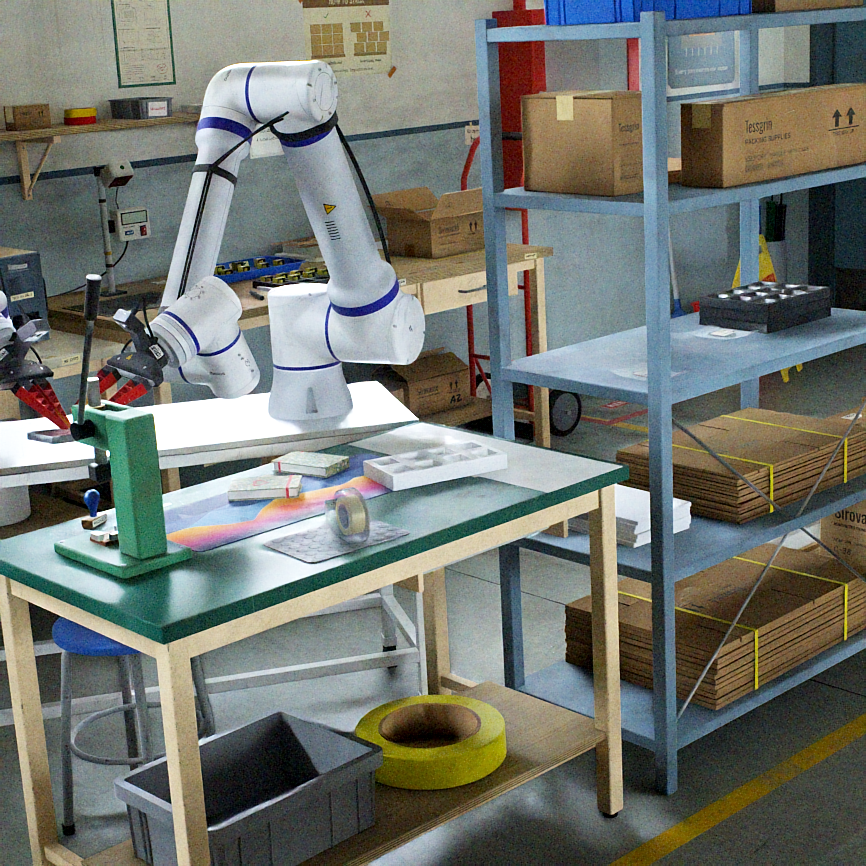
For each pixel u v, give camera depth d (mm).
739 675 3590
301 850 2842
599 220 7131
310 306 3618
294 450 3555
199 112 5364
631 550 3458
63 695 3333
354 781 2908
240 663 4261
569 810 3392
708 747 3640
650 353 3198
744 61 3975
